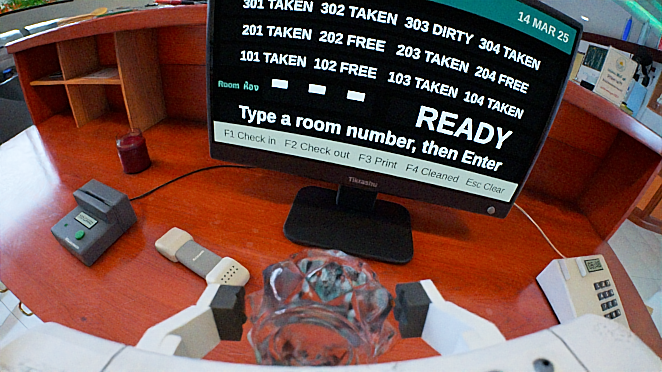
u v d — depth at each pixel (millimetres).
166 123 702
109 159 528
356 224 443
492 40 250
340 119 342
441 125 320
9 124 841
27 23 1392
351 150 363
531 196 619
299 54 306
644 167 374
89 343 51
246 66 324
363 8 264
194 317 79
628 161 430
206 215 433
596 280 319
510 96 279
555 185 621
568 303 298
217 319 88
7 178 411
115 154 548
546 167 598
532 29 229
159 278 322
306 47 300
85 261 295
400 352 284
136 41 523
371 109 327
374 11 264
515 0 217
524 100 277
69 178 453
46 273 274
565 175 594
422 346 291
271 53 310
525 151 310
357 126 343
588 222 555
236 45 310
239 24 295
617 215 453
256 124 366
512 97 279
